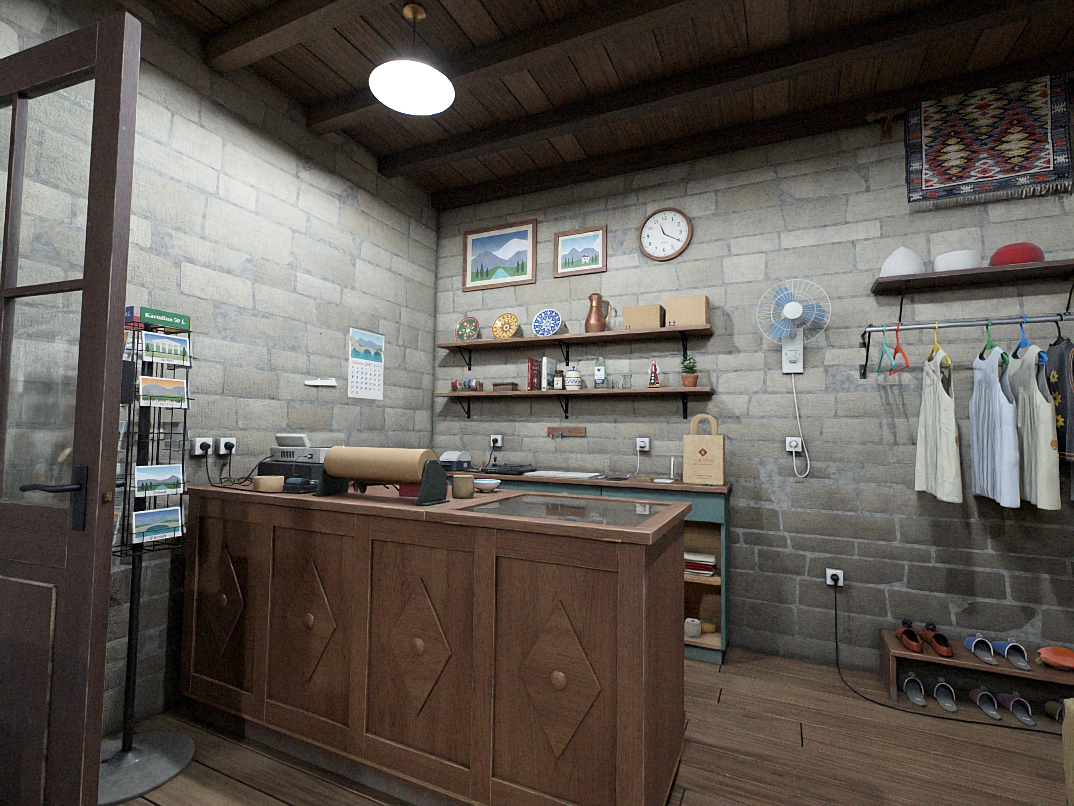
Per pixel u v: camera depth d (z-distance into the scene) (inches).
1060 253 93.37
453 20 87.04
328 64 97.92
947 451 83.22
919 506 100.24
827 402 107.88
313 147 112.80
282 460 90.73
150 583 82.95
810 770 72.05
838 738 79.80
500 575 59.46
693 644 106.41
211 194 92.48
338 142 119.26
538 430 135.97
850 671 102.61
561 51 87.91
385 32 89.81
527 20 86.68
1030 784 69.85
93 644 46.96
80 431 48.62
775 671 102.11
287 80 102.65
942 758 75.22
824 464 107.56
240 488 82.67
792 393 110.81
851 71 97.64
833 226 109.10
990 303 97.25
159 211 84.65
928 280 96.54
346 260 121.14
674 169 124.19
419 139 122.73
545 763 55.92
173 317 72.65
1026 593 92.92
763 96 105.19
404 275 139.83
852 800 66.24
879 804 65.60
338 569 70.06
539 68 98.09
